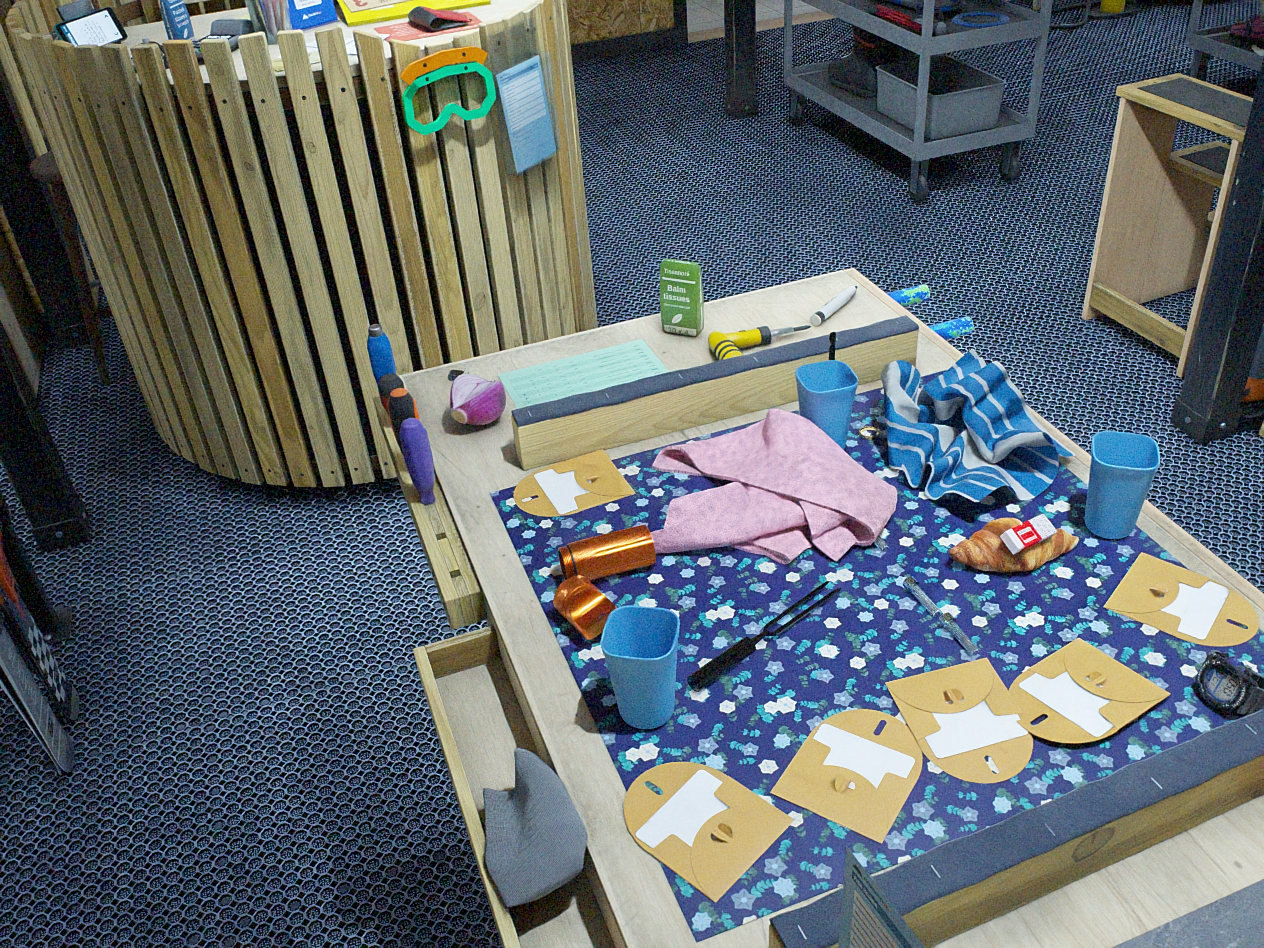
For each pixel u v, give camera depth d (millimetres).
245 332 2472
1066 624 1080
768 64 5385
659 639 1007
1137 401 2883
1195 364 2660
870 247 3708
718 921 852
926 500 1249
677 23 5701
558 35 2537
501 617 1142
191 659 2340
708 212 4020
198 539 2664
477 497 1310
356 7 2433
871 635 1086
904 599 1123
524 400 1473
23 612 2092
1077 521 1203
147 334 2567
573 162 2730
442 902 1839
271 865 1911
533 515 1273
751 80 4718
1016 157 3998
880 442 1344
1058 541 1145
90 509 2795
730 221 3932
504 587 1179
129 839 1975
